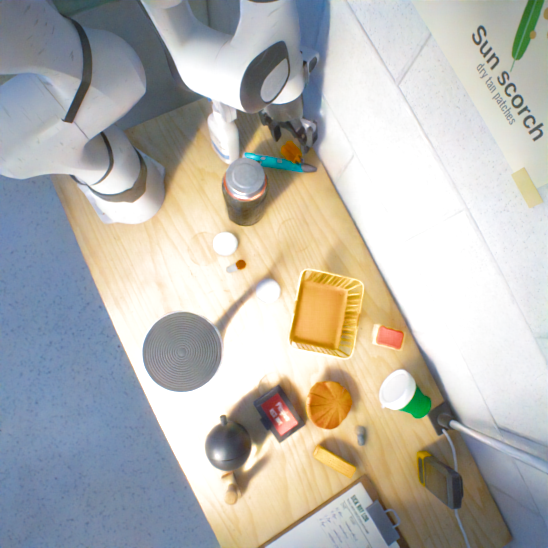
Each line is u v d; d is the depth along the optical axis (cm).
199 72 50.2
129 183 64.3
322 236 82.6
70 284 156.8
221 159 81.9
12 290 153.6
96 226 77.4
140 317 75.8
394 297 83.1
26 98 40.6
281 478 74.5
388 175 62.2
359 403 78.4
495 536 77.6
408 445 78.3
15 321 152.1
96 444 149.1
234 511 72.6
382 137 58.5
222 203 81.1
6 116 40.1
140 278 76.9
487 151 40.3
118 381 153.6
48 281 155.9
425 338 77.4
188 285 77.9
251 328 78.1
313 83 71.5
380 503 75.6
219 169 82.1
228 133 71.1
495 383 59.7
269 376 77.1
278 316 79.1
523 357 50.2
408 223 63.3
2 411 146.5
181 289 77.6
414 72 45.0
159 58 119.8
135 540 145.5
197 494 72.3
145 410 153.3
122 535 145.2
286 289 80.1
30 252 156.7
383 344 78.5
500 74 34.1
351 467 74.0
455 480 64.5
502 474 71.0
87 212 77.5
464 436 80.4
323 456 73.7
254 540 72.2
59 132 43.6
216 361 50.8
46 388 149.9
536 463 51.1
